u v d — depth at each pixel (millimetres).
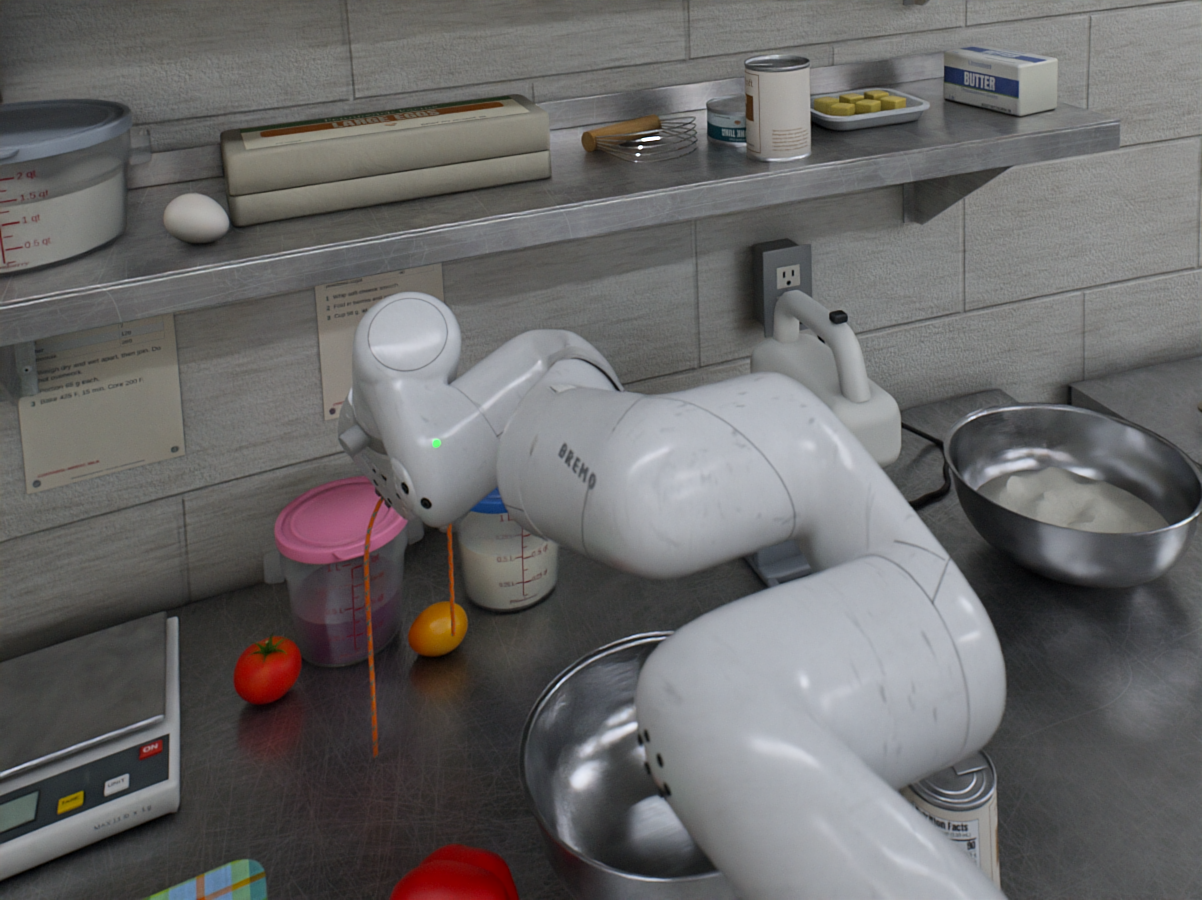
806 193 1253
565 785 1049
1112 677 1202
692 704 500
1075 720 1151
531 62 1411
